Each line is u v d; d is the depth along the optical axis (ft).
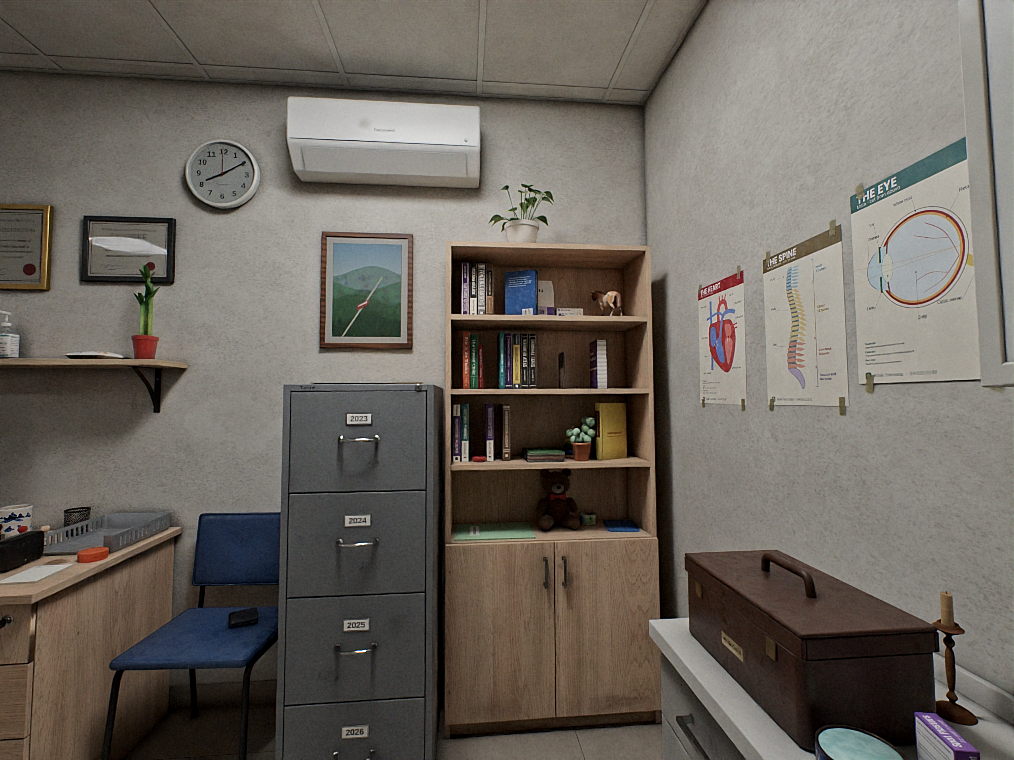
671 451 6.730
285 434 5.021
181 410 6.853
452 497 7.101
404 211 7.327
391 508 5.080
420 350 7.228
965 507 2.778
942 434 2.912
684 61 6.341
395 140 6.715
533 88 7.372
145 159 7.006
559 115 7.656
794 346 4.216
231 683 6.688
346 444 5.074
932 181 2.966
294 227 7.155
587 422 6.596
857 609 2.588
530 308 6.678
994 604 2.625
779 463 4.420
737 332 5.098
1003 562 2.582
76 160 6.914
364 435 5.097
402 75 7.061
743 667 2.796
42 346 6.726
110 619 5.472
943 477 2.906
